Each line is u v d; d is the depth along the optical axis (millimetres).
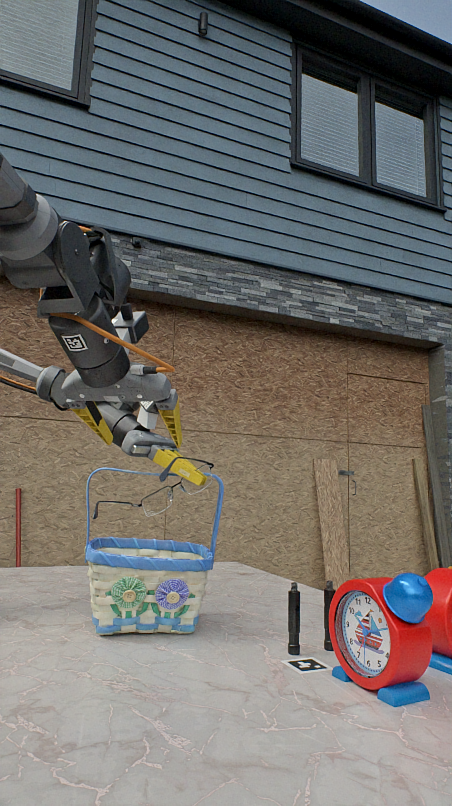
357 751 416
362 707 502
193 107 4325
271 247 4450
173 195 4145
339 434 4735
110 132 4000
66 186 3811
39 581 1113
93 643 683
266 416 4465
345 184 4890
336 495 4545
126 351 580
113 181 3959
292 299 4481
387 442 4937
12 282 450
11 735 425
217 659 633
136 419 802
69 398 591
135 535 3889
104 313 498
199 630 761
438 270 5179
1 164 360
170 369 533
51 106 3852
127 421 794
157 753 403
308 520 4484
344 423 4774
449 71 5295
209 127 4361
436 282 5147
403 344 5186
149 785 359
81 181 3852
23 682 540
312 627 798
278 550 4333
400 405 5062
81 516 3756
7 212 387
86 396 579
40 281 445
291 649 657
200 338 4323
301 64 4908
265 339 4568
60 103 3898
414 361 5212
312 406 4663
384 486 4851
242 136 4482
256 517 4296
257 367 4497
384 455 4901
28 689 522
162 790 354
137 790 353
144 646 676
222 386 4341
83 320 479
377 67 5255
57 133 3835
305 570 4406
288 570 4343
